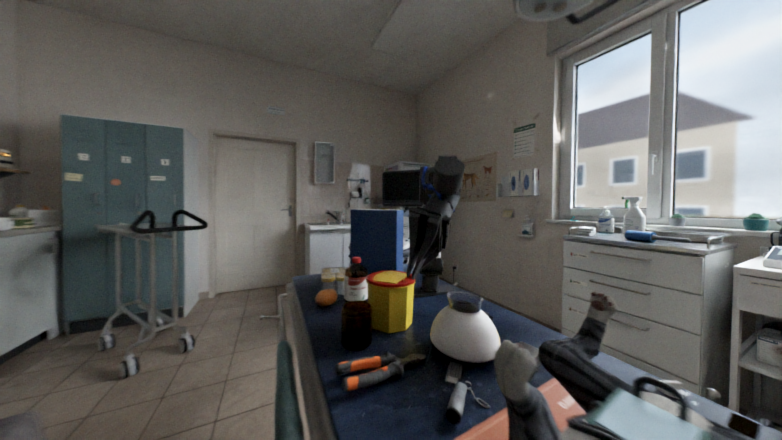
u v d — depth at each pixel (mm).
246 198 2978
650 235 1162
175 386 1406
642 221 1382
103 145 1994
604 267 1269
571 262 1409
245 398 1323
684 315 1023
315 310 737
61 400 1300
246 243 2987
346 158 3390
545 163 2048
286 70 3032
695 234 1183
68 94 2235
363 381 409
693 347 1001
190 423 1170
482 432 328
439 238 449
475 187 2752
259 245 3038
